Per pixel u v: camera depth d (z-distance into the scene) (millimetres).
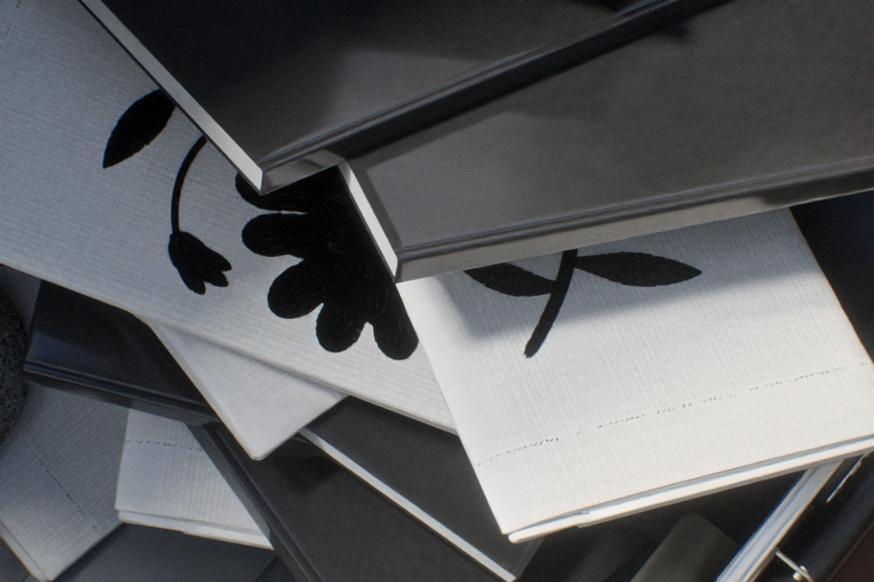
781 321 756
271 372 764
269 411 760
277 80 720
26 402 852
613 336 742
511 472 710
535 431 719
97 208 756
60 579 845
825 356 752
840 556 798
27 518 842
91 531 841
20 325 842
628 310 748
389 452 774
